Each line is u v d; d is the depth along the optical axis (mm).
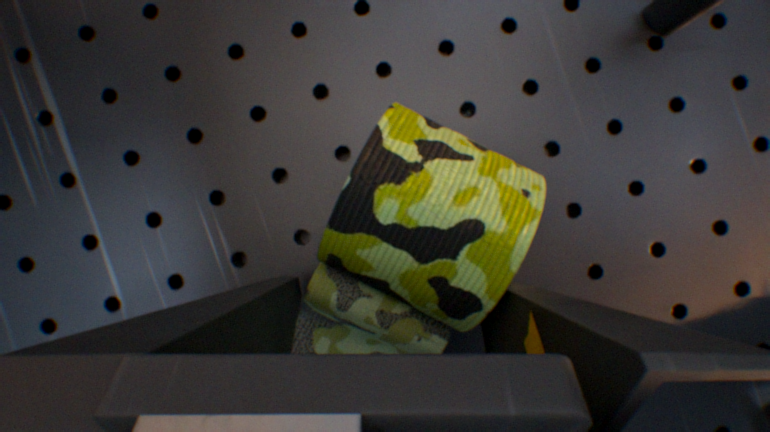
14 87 166
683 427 169
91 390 51
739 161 169
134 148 167
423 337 145
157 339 62
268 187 167
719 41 168
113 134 167
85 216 167
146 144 167
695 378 56
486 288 115
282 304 127
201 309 86
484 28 168
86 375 53
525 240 113
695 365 55
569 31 168
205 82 167
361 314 145
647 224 168
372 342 163
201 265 167
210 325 74
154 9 171
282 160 167
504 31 179
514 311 109
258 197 167
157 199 167
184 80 167
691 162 175
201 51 167
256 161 167
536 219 115
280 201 167
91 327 167
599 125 168
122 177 167
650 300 168
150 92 167
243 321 92
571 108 168
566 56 168
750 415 169
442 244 113
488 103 168
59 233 167
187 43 167
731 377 56
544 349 89
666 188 168
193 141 173
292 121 167
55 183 167
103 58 167
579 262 168
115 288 167
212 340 75
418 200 112
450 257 113
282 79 167
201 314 81
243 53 176
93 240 173
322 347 166
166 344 59
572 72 168
